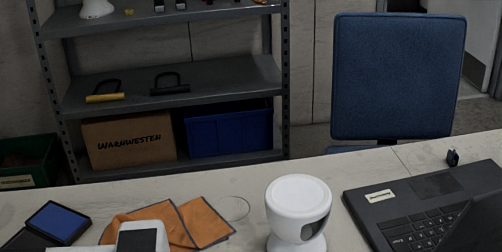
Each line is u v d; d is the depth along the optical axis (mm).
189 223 709
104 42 2007
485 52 2541
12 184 1919
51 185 1983
